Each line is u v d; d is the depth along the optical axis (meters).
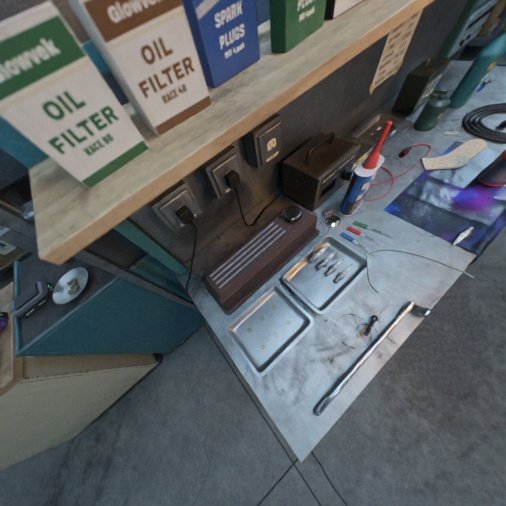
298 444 0.391
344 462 0.961
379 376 1.092
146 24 0.161
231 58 0.248
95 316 0.632
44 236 0.177
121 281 0.608
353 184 0.523
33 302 0.590
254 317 0.530
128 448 1.188
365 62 0.610
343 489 0.920
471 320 1.124
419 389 1.030
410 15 0.270
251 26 0.241
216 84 0.255
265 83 0.232
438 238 0.529
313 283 0.540
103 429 1.269
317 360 0.453
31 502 1.163
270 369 0.465
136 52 0.168
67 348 0.643
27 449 0.887
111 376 0.960
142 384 1.353
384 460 0.936
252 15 0.235
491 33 2.177
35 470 1.240
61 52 0.137
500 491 0.822
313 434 0.393
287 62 0.249
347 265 0.544
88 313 0.605
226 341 0.519
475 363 1.031
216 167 0.432
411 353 1.111
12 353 0.619
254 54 0.264
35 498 1.168
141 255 0.617
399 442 0.953
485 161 0.612
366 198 0.644
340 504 0.900
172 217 0.439
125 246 0.558
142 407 1.282
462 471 0.869
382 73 0.706
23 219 0.287
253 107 0.210
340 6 0.282
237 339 0.505
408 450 0.934
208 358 1.340
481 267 1.244
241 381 1.229
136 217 0.443
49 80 0.141
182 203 0.432
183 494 1.033
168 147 0.208
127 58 0.167
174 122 0.222
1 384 0.571
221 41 0.230
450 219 0.546
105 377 0.928
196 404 1.222
